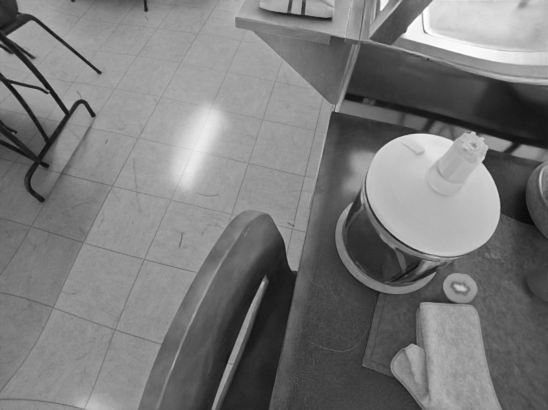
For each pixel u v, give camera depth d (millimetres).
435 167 380
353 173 670
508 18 663
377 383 494
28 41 1908
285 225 1416
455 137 767
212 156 1568
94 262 1307
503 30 647
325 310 542
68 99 1708
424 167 412
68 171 1498
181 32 1989
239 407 688
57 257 1307
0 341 1155
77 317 1204
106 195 1448
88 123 1633
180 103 1713
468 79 615
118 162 1530
